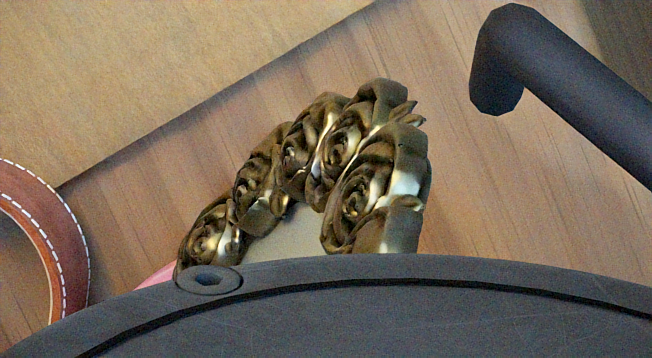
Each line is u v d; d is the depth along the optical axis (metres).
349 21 0.402
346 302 0.108
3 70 0.422
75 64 0.417
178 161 0.423
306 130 0.330
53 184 0.429
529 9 0.113
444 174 0.409
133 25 0.410
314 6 0.399
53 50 0.417
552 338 0.105
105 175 0.429
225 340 0.103
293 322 0.105
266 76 0.411
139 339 0.102
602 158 0.399
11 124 0.426
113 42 0.413
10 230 0.440
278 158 0.343
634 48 0.502
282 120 0.414
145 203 0.429
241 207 0.348
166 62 0.411
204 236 0.358
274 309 0.106
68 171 0.427
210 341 0.102
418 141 0.289
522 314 0.107
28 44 0.418
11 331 0.450
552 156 0.402
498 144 0.404
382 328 0.105
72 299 0.423
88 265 0.432
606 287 0.111
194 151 0.422
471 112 0.403
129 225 0.432
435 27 0.398
